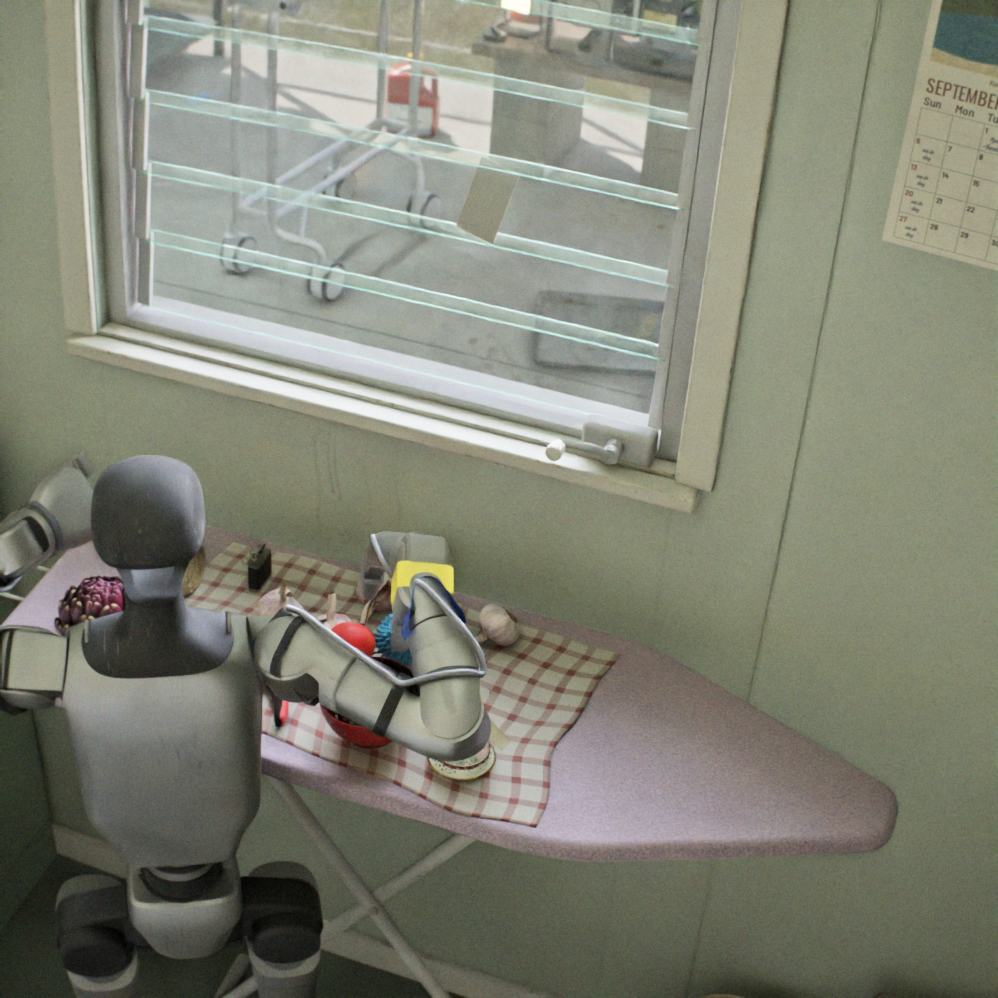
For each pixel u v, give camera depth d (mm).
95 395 2240
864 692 2108
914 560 1976
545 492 2091
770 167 1760
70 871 2826
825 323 1842
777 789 1919
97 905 1886
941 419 1862
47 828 2793
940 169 1699
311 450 2172
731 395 1931
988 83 1631
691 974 2511
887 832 1881
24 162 2061
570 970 2593
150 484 1543
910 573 1988
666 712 2010
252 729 1694
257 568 2096
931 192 1716
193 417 2206
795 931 2388
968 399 1837
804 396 1902
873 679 2092
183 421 2215
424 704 1641
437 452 2110
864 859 2267
